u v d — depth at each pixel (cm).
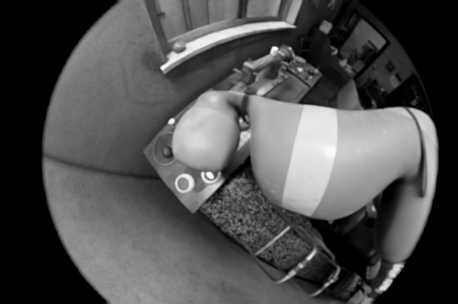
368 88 140.2
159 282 19.5
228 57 58.0
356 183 6.1
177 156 16.9
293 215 123.0
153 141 54.9
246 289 43.7
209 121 17.3
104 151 32.7
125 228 29.0
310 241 47.8
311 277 99.3
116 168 45.4
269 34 57.8
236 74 67.9
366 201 6.2
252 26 46.6
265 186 11.2
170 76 41.4
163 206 71.3
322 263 105.9
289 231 118.4
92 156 26.1
